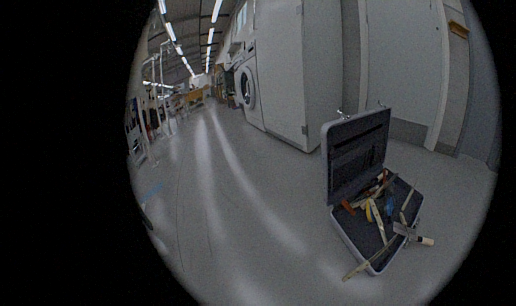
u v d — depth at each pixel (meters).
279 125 0.908
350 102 1.145
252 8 1.682
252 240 0.312
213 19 1.733
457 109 0.418
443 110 0.533
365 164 0.505
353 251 0.263
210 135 1.149
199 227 0.251
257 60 0.864
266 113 0.997
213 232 0.272
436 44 0.426
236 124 1.446
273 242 0.324
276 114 0.890
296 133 0.796
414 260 0.149
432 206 0.302
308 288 0.177
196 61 11.758
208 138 1.074
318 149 0.899
